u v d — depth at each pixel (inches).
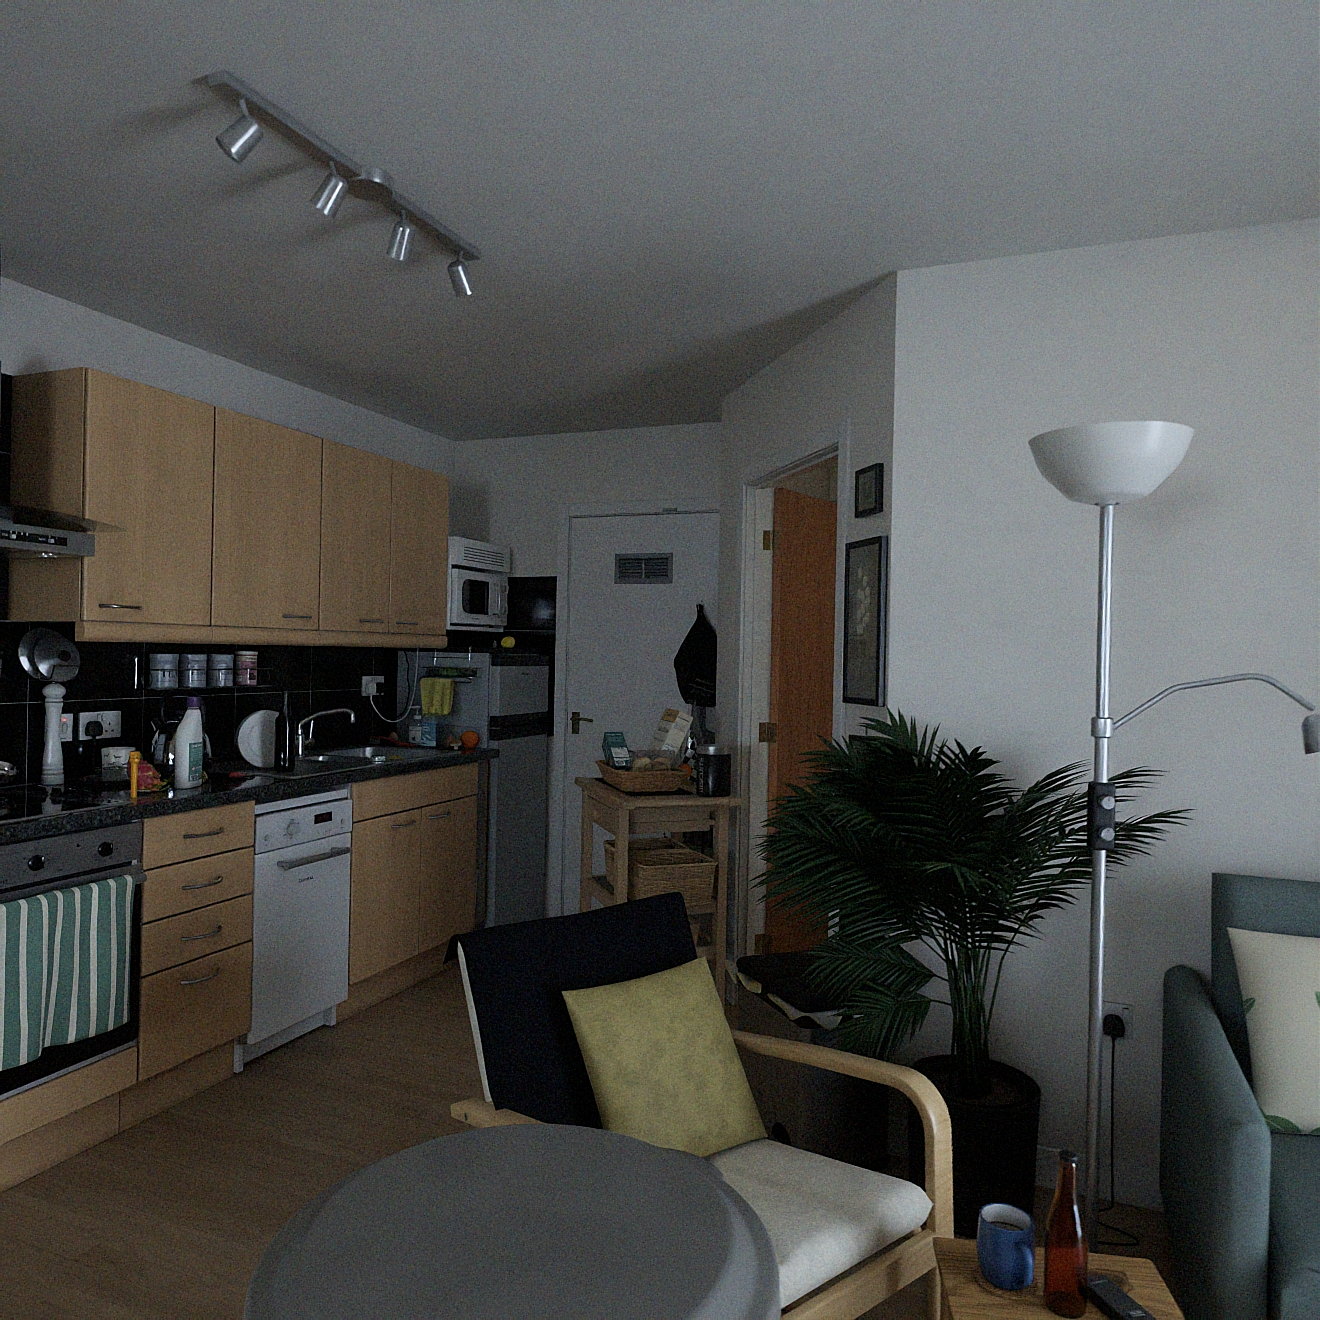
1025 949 99.56
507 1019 74.02
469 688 171.35
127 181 88.11
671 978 80.32
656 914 86.31
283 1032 128.34
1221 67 67.93
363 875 137.16
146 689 127.83
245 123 72.20
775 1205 66.11
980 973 94.06
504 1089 71.86
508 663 171.82
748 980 107.96
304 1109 111.50
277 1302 37.18
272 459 133.75
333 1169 98.86
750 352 134.24
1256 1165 61.08
